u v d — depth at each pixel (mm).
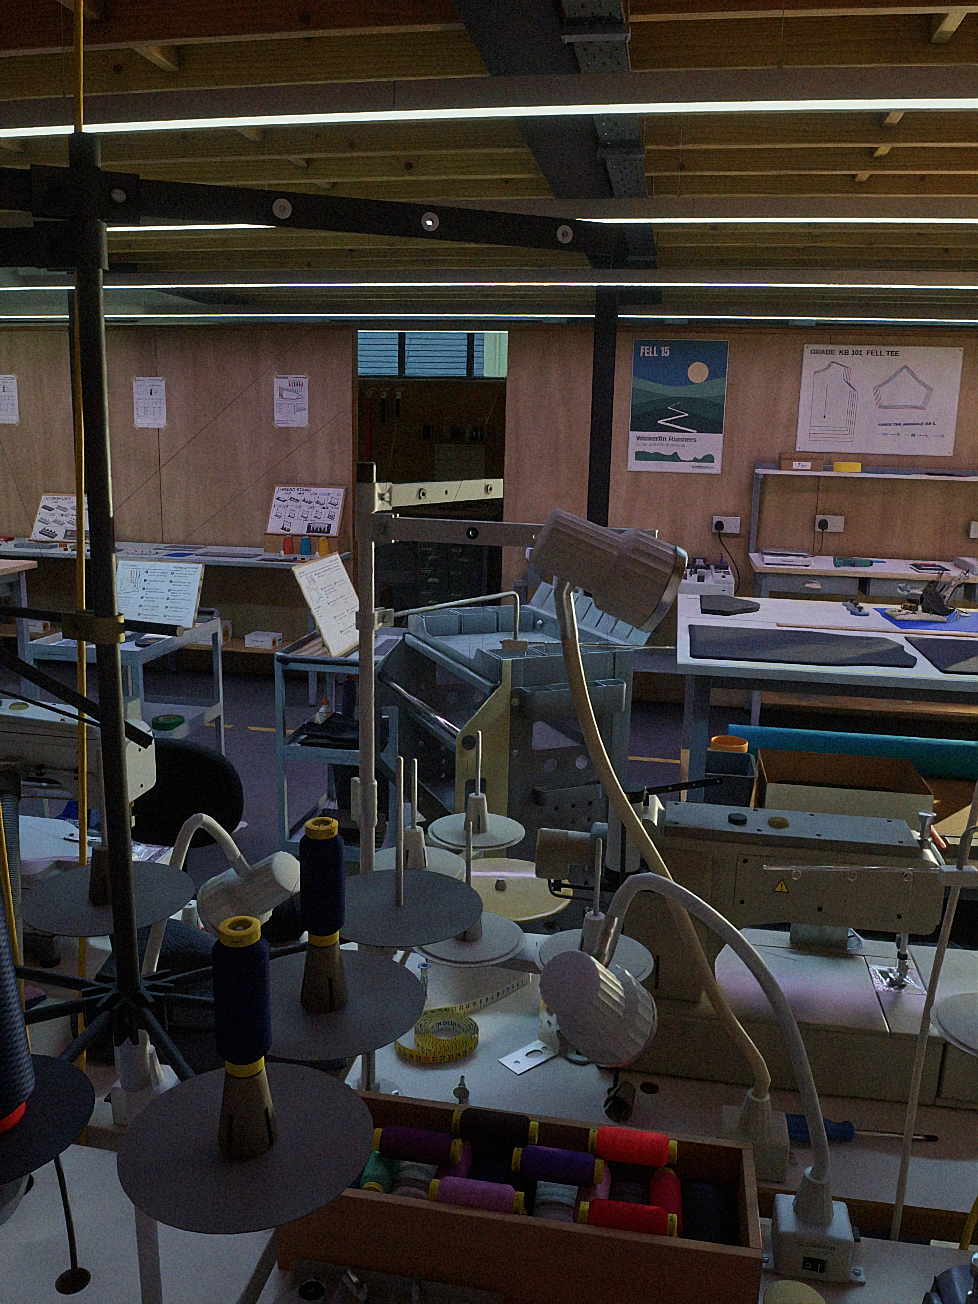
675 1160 970
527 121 3007
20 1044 559
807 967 1298
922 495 5376
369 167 3922
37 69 2947
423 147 3513
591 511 5710
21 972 751
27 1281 916
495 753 2328
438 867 1179
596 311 5490
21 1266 932
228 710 5516
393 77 2775
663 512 5640
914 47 2533
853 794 3105
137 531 6232
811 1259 934
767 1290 887
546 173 3625
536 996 1394
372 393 8362
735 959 1315
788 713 5716
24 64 2951
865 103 2094
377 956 763
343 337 5765
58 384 6134
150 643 3371
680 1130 1127
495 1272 897
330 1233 921
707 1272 859
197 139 3647
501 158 3828
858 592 5536
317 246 5503
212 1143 557
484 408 8223
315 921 676
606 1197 941
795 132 3293
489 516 7940
